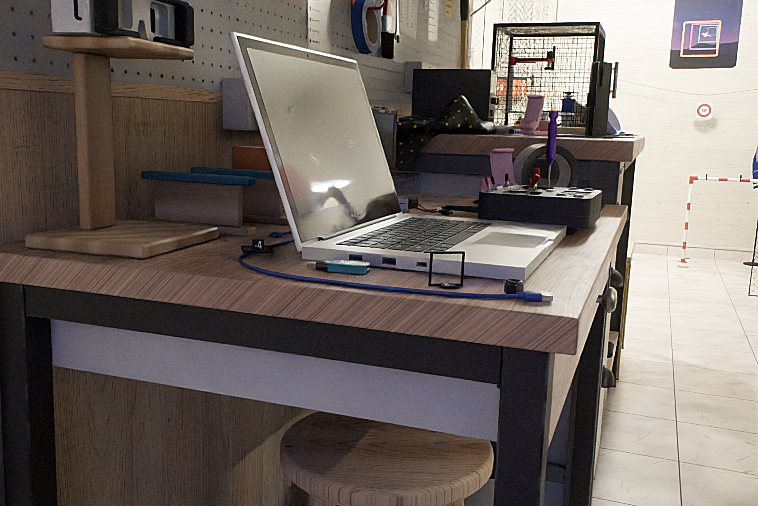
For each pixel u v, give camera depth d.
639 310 3.758
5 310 0.791
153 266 0.708
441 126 1.560
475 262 0.702
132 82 0.978
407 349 0.644
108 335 0.798
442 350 0.633
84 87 0.787
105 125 0.821
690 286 4.384
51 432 0.837
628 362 2.912
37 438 0.819
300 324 0.676
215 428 1.249
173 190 0.937
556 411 0.696
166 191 0.941
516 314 0.582
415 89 1.834
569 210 0.996
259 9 1.263
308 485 0.936
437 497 0.912
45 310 0.775
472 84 1.787
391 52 1.796
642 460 2.055
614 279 1.659
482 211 1.037
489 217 1.034
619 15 5.323
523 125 1.797
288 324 0.681
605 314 1.496
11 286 0.783
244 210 1.034
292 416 1.527
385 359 0.653
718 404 2.500
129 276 0.703
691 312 3.754
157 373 0.784
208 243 0.846
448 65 2.390
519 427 0.618
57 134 0.864
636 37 5.307
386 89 1.875
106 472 0.999
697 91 5.228
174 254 0.772
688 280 4.559
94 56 0.796
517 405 0.616
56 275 0.733
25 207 0.830
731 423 2.342
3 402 0.812
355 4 1.582
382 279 0.683
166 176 0.931
